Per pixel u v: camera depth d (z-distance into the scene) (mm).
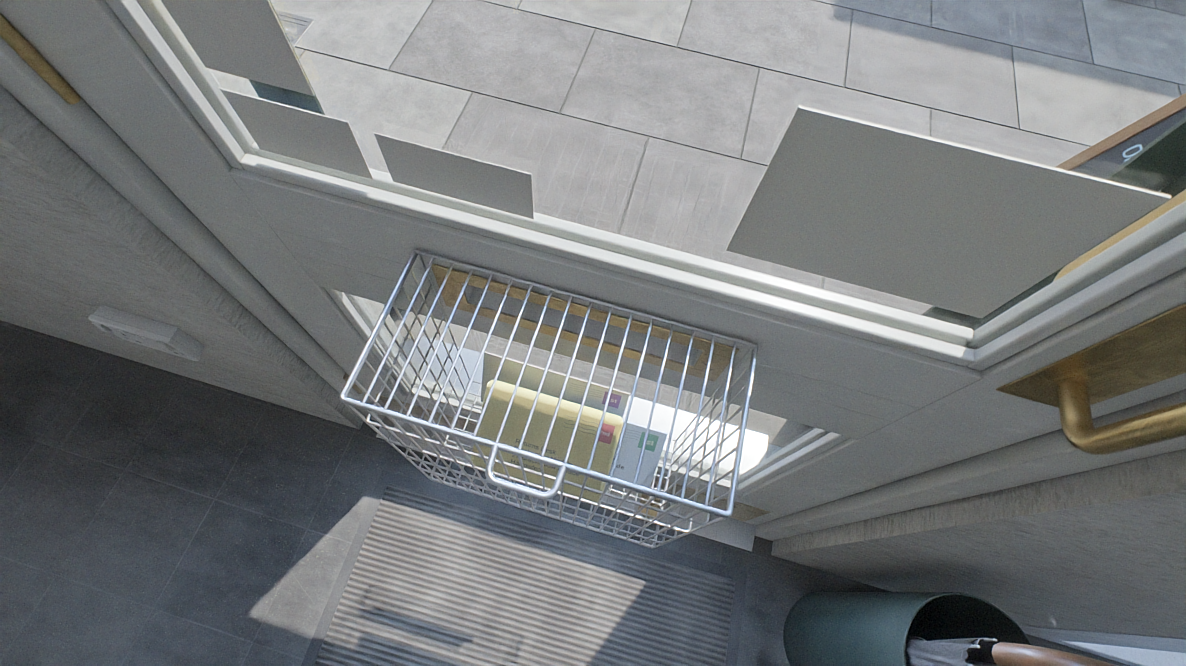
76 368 1388
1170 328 359
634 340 629
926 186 340
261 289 794
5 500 1248
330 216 551
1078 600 851
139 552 1217
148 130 503
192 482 1286
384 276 642
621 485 466
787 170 359
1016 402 496
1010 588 907
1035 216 337
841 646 966
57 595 1174
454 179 470
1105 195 311
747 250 442
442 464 1333
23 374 1374
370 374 1061
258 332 884
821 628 1054
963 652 674
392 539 1249
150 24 404
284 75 416
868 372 524
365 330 868
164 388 1378
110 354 1408
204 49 415
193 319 857
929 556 870
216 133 489
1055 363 427
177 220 623
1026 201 329
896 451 671
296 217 573
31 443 1304
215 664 1135
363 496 1292
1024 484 599
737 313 497
